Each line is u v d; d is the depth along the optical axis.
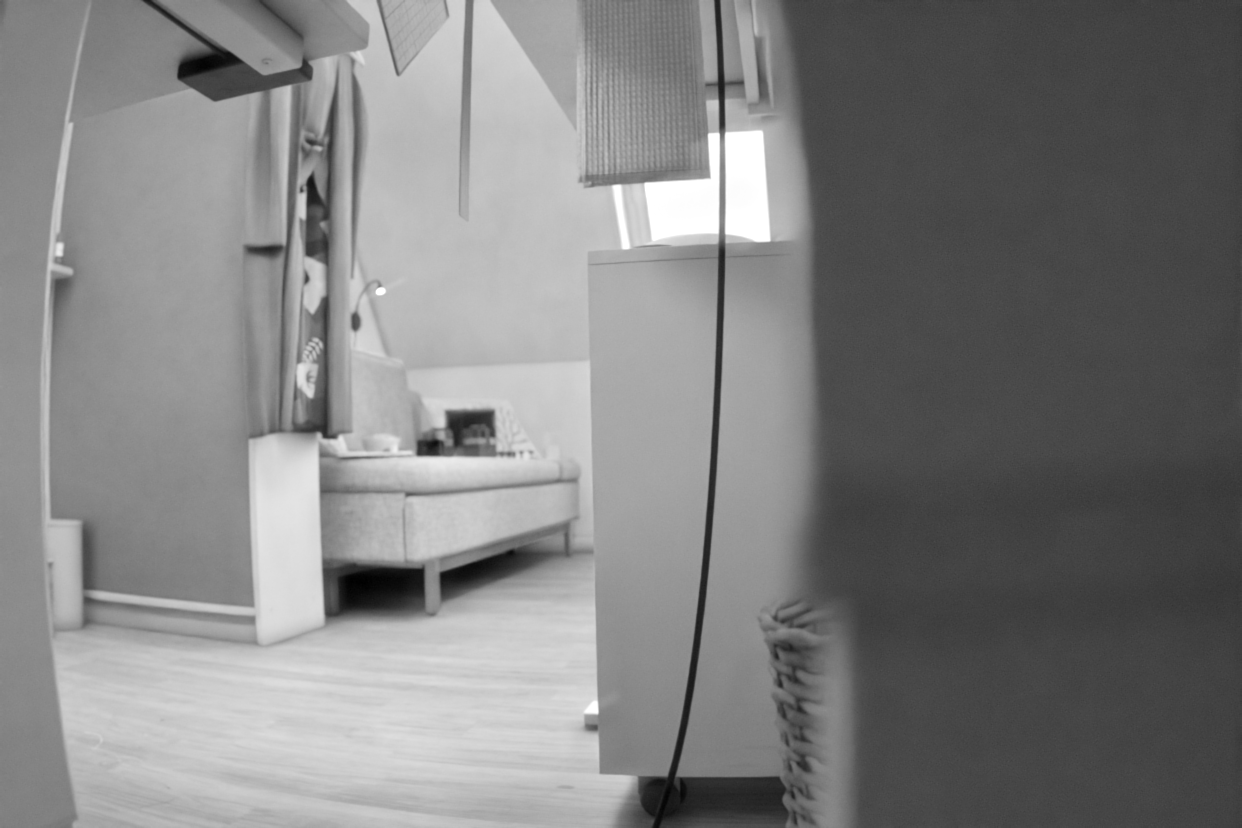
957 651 0.092
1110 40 0.089
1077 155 0.089
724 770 0.937
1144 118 0.087
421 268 4.191
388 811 0.984
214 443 2.013
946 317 0.091
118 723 1.235
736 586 0.950
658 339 0.983
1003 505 0.087
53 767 0.425
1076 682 0.089
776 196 1.357
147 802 0.923
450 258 4.140
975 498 0.088
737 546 0.952
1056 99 0.090
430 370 4.545
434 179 3.901
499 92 3.618
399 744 1.261
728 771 0.936
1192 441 0.085
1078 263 0.088
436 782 1.098
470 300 4.267
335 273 2.193
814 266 0.094
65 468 2.108
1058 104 0.090
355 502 2.363
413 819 0.962
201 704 1.407
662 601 0.963
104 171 2.147
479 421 3.623
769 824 0.928
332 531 2.371
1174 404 0.085
